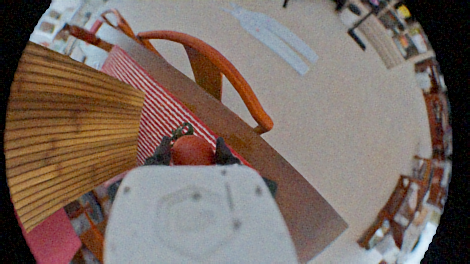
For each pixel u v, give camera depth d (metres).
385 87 0.805
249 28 0.950
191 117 0.255
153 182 0.068
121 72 0.262
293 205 0.262
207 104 0.259
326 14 0.810
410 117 0.721
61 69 0.052
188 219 0.055
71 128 0.094
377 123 0.892
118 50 0.257
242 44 0.990
